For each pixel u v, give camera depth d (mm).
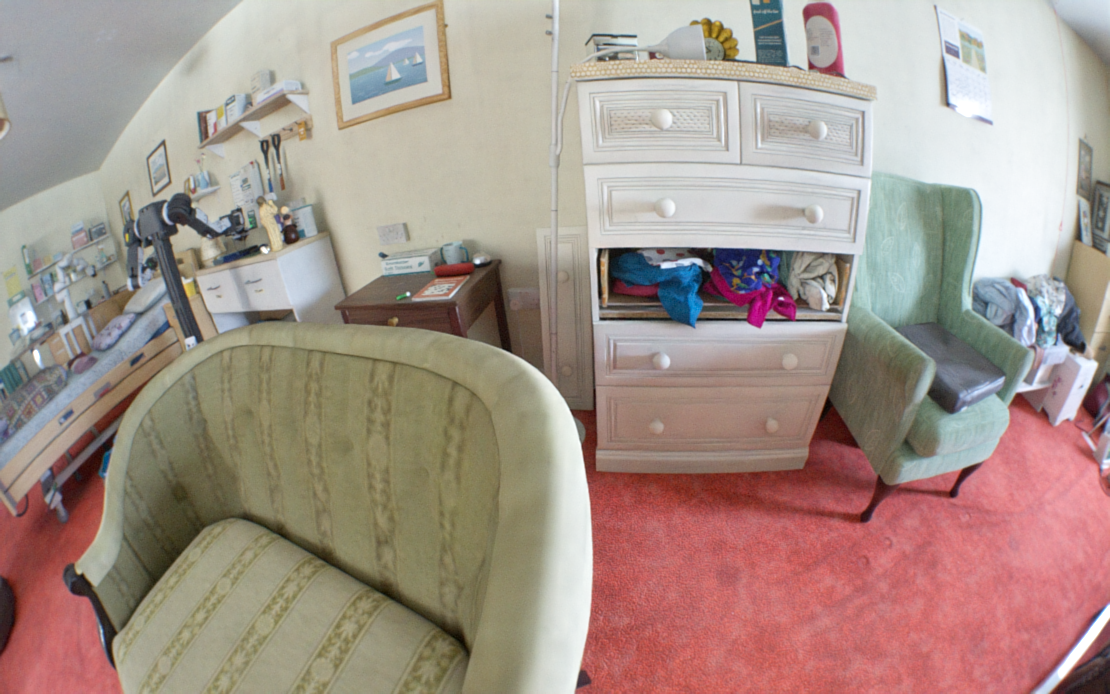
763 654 600
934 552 634
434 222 1488
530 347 1687
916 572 613
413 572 477
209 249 1583
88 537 640
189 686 207
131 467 416
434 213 1469
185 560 435
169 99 1322
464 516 418
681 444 1163
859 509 891
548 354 1538
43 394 664
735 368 1004
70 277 1599
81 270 1746
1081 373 538
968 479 785
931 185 871
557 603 214
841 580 705
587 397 1555
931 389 675
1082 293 612
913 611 516
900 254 940
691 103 714
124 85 944
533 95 1188
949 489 795
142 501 421
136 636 226
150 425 482
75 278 1614
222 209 1656
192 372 586
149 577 367
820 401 991
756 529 945
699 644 671
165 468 496
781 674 535
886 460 753
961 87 689
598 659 679
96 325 1828
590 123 779
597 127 782
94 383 1014
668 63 671
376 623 421
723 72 652
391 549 513
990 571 453
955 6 508
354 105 1279
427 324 1186
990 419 561
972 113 722
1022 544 432
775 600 724
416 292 1222
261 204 1212
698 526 1001
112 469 374
